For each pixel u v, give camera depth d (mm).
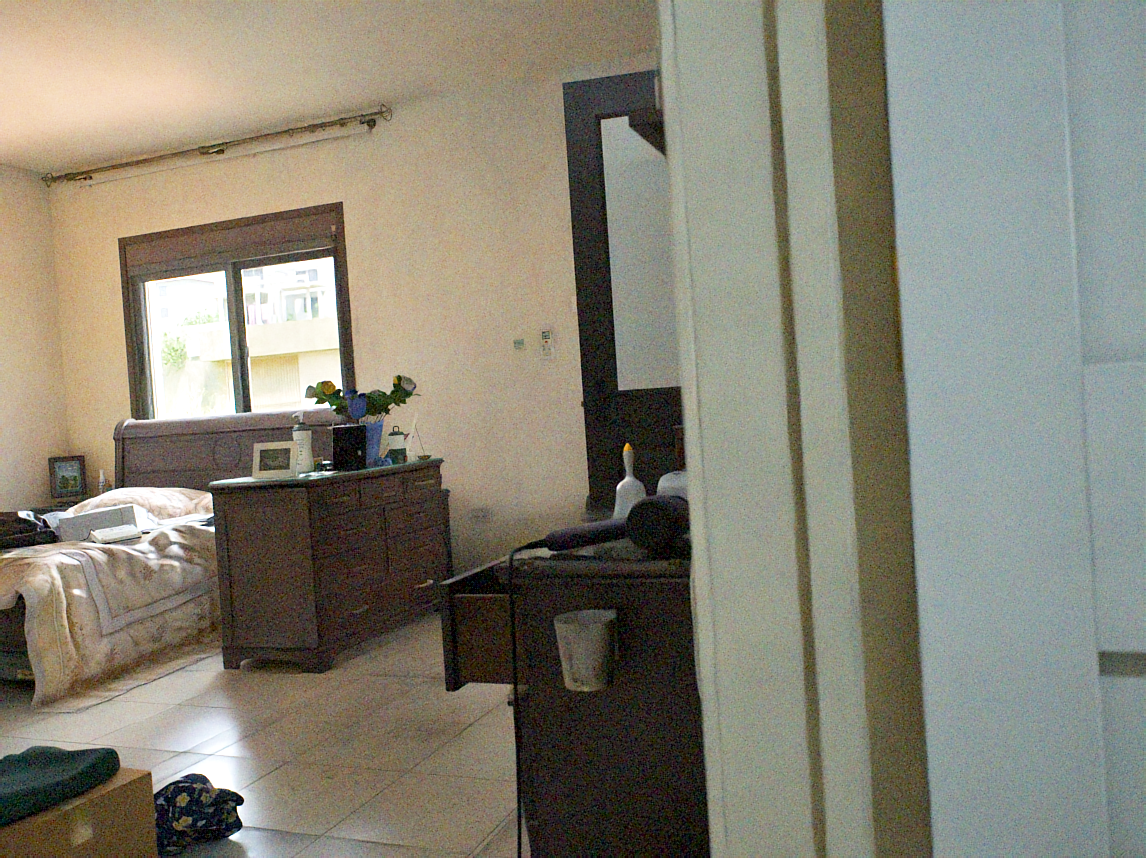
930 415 634
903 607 689
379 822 2360
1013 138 606
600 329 3254
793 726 721
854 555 700
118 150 6110
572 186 3259
